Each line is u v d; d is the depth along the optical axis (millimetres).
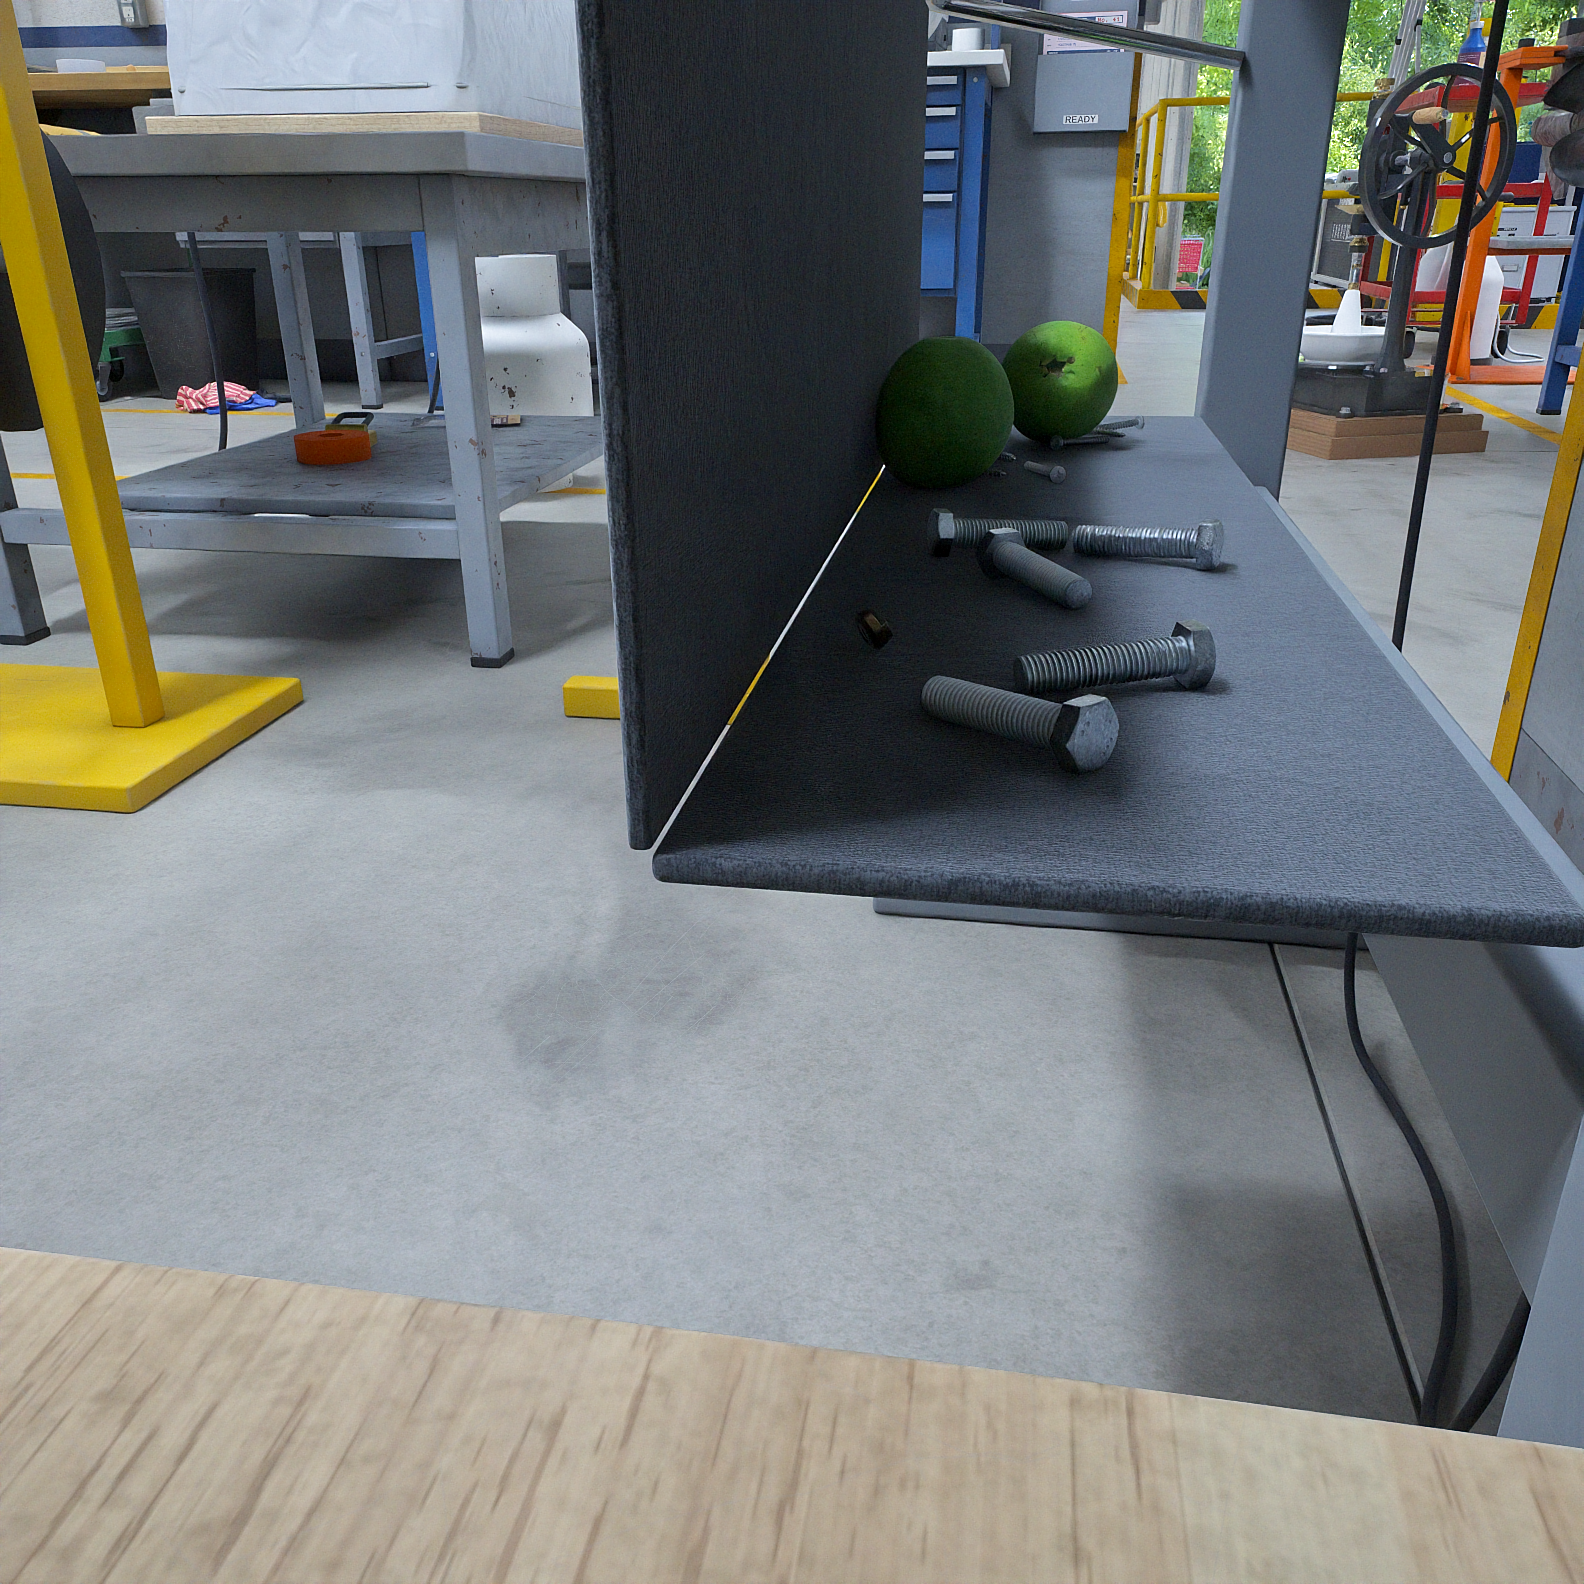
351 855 1236
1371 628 619
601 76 238
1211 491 674
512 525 2544
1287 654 427
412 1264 753
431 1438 142
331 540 1715
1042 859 294
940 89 3465
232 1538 132
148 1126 871
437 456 2060
